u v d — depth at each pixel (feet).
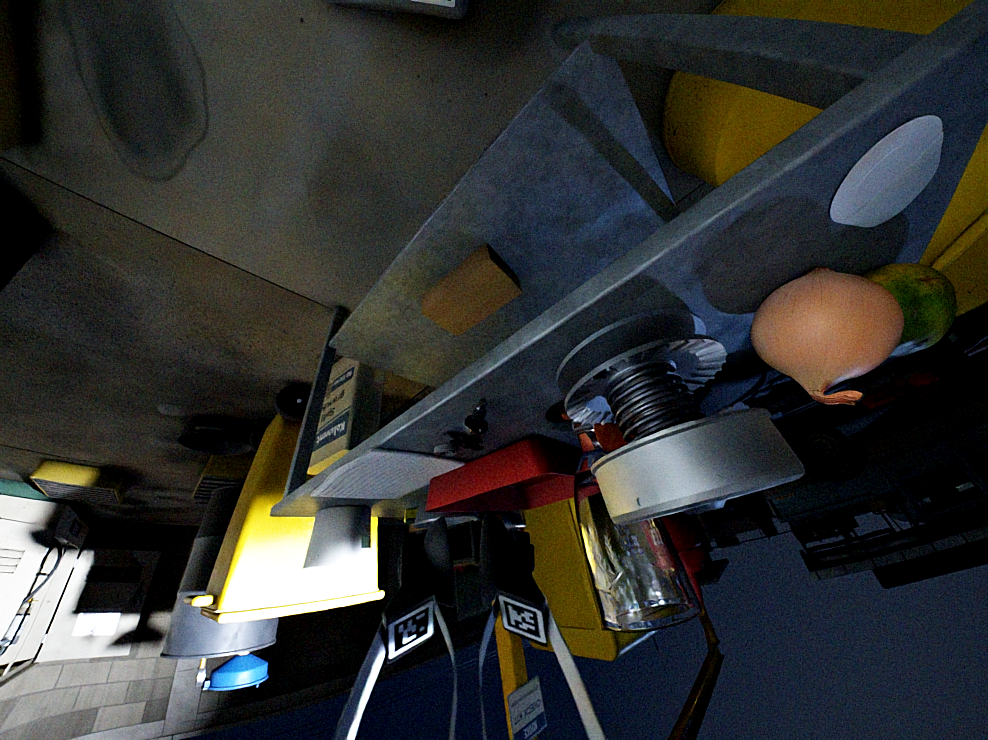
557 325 0.624
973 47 0.274
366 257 2.579
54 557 7.054
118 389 3.446
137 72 1.349
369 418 3.015
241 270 2.461
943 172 0.426
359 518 1.730
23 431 3.877
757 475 0.385
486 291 2.097
